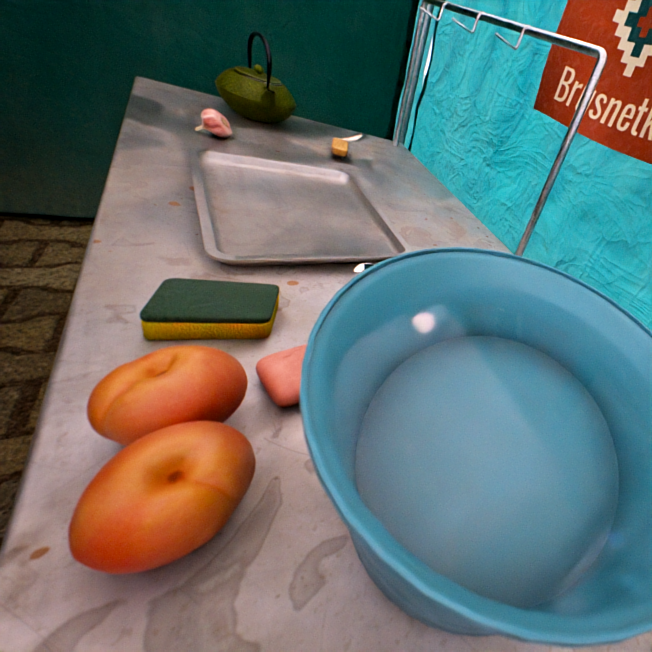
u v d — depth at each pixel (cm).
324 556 24.2
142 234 41.2
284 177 66.9
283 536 24.2
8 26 97.0
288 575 22.7
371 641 21.8
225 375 25.5
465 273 40.1
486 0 132.4
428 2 97.8
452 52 151.5
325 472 14.9
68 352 28.0
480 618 13.1
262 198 57.7
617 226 96.3
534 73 115.6
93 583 19.3
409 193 87.8
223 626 19.9
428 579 14.0
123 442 22.3
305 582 22.8
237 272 42.5
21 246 111.4
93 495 17.9
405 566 13.5
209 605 20.4
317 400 18.3
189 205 49.1
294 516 25.4
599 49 57.6
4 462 71.5
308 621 21.4
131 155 53.1
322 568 23.7
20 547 19.3
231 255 41.6
